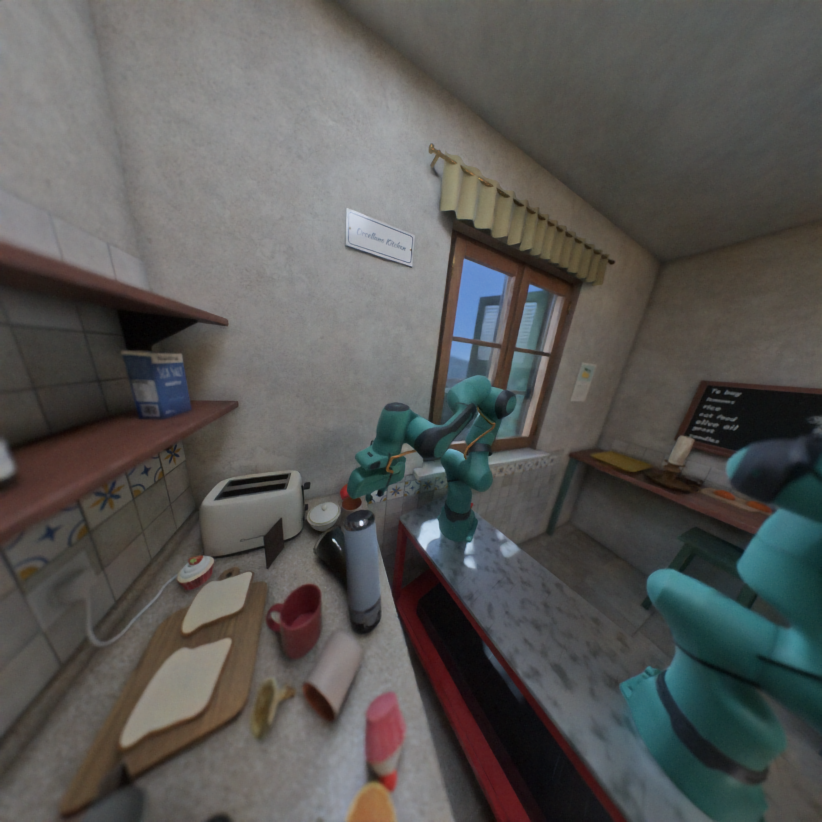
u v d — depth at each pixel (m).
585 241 1.042
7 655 0.287
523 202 0.839
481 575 0.728
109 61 0.421
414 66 0.621
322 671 0.343
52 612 0.332
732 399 1.230
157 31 0.434
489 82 0.643
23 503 0.197
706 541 1.194
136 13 0.419
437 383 0.992
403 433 0.527
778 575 0.309
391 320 0.799
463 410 0.590
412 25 0.549
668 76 0.594
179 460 0.622
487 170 0.795
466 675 0.770
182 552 0.585
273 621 0.438
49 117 0.340
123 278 0.455
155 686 0.339
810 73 0.563
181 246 0.528
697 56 0.553
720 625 0.344
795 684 0.288
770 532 0.327
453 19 0.533
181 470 0.631
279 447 0.757
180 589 0.498
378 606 0.465
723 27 0.506
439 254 0.807
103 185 0.422
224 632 0.419
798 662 0.292
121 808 0.234
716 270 1.284
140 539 0.491
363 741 0.324
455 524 0.854
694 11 0.488
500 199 0.805
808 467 0.255
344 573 0.529
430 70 0.629
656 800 0.362
